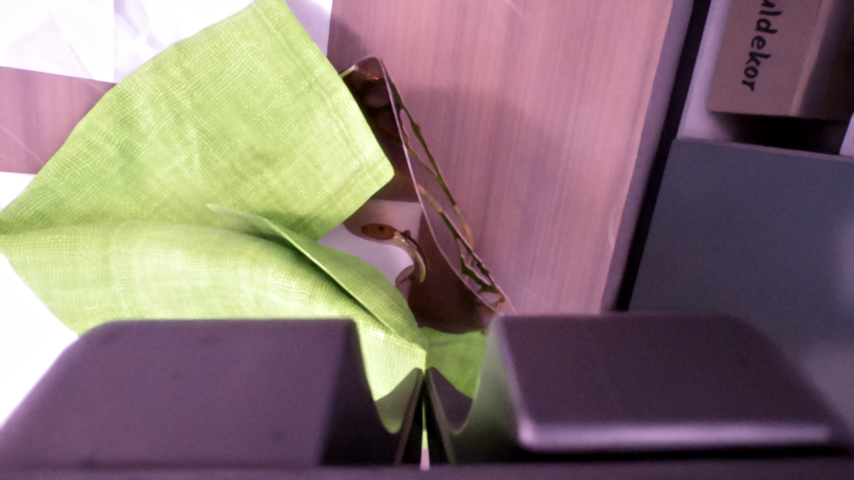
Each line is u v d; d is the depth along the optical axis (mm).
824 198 1028
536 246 263
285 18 172
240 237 166
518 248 258
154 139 171
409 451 76
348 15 190
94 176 167
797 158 1078
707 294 1280
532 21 221
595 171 263
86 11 157
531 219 256
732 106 1308
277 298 154
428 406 114
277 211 187
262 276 153
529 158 244
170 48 165
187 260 161
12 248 159
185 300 170
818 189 1038
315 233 193
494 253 253
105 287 168
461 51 212
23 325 177
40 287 166
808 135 1436
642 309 1481
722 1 1287
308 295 147
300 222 191
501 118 230
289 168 185
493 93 225
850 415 980
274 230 181
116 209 175
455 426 72
